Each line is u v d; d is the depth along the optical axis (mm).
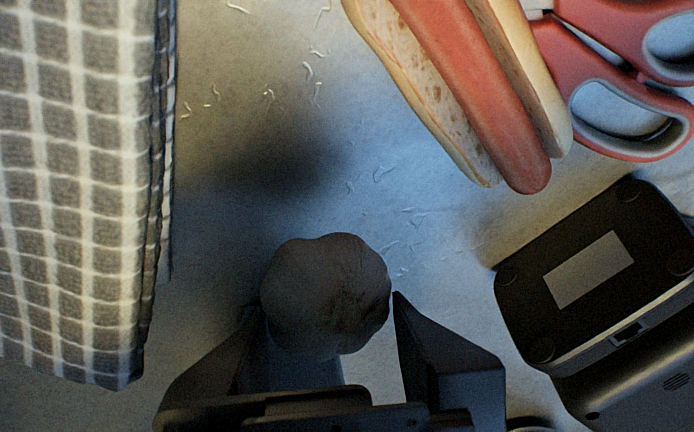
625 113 301
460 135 262
